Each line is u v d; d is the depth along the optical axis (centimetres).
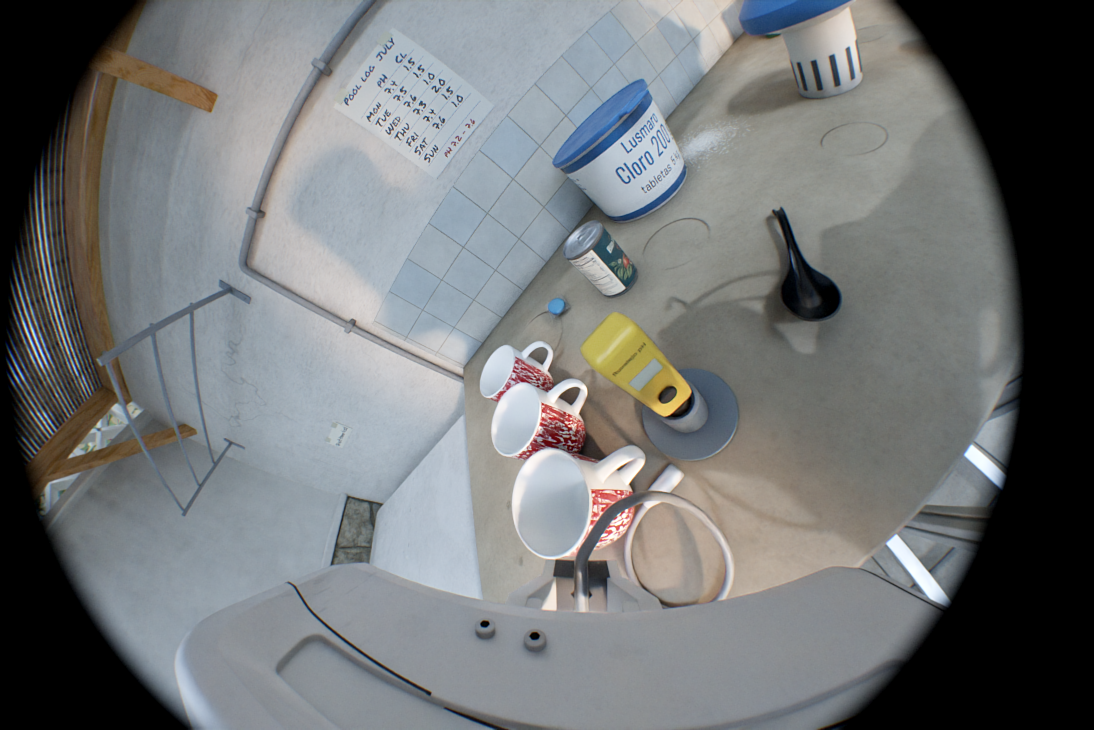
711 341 19.0
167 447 47.3
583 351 11.6
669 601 11.0
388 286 53.0
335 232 43.5
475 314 61.5
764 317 15.6
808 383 11.1
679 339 22.0
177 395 47.8
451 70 32.2
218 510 51.0
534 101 38.1
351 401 67.9
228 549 44.6
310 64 24.2
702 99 34.2
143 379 39.7
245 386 55.1
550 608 6.8
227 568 39.7
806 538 7.2
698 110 34.0
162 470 41.1
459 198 46.0
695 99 36.3
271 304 46.5
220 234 34.2
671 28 29.8
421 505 59.2
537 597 6.6
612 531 13.8
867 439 6.6
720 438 14.7
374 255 48.5
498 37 30.0
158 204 23.8
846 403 8.5
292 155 32.6
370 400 69.4
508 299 61.3
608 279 29.9
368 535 88.0
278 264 42.7
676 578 11.8
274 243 40.2
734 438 14.1
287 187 35.5
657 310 25.8
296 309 49.2
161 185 22.3
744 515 10.9
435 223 47.6
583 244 28.4
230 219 33.8
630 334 9.9
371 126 34.6
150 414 45.8
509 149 42.7
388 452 84.7
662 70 36.2
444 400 76.1
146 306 32.0
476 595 28.8
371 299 53.5
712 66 35.3
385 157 38.7
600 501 13.5
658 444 18.6
